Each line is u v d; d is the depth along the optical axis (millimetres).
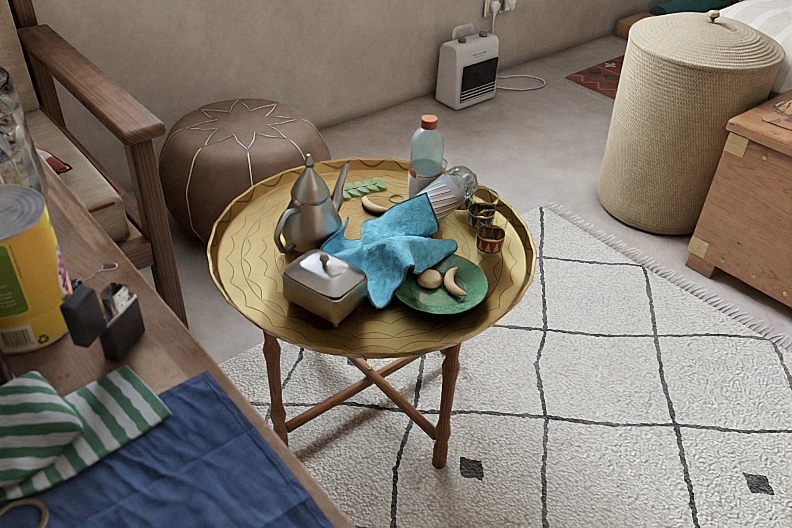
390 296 1196
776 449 1501
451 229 1387
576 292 1884
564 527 1337
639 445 1496
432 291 1227
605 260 2005
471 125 2649
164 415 485
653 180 2021
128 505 432
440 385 1608
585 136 2612
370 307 1197
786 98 1848
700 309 1851
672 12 3503
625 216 2140
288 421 1438
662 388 1625
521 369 1655
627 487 1414
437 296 1217
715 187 1842
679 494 1402
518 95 2873
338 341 1130
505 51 3027
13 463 439
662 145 1948
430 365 1656
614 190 2141
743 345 1747
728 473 1448
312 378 1610
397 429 1506
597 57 3227
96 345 539
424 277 1231
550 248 2039
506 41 2998
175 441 471
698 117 1866
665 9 3484
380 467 1428
